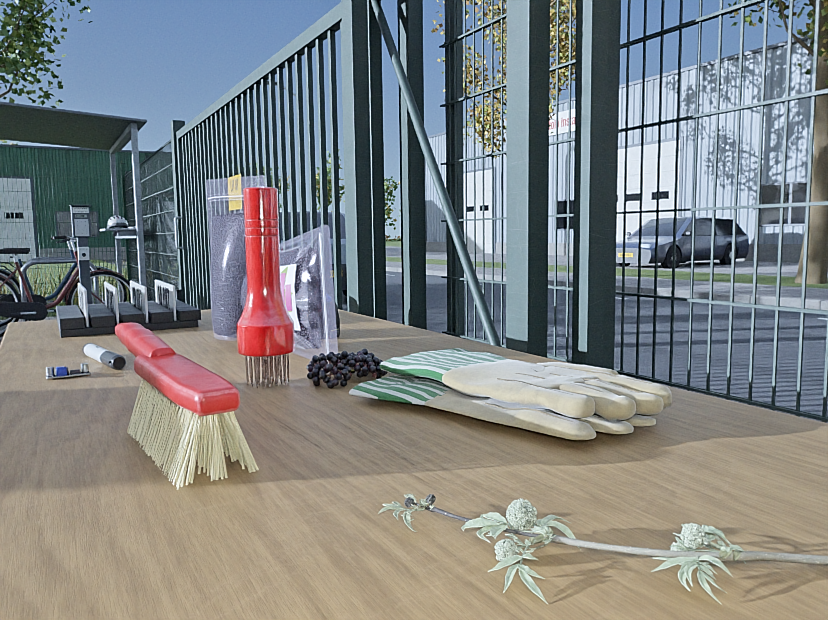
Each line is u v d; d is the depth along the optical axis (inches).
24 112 253.67
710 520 13.83
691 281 57.94
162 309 45.20
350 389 26.04
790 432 19.75
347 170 88.34
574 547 12.72
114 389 26.60
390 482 16.20
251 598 11.08
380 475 16.68
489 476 16.51
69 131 293.71
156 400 19.50
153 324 43.40
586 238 56.54
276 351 26.09
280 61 121.77
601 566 11.99
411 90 89.28
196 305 210.48
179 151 213.50
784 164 50.07
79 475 16.97
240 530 13.66
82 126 279.67
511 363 23.90
